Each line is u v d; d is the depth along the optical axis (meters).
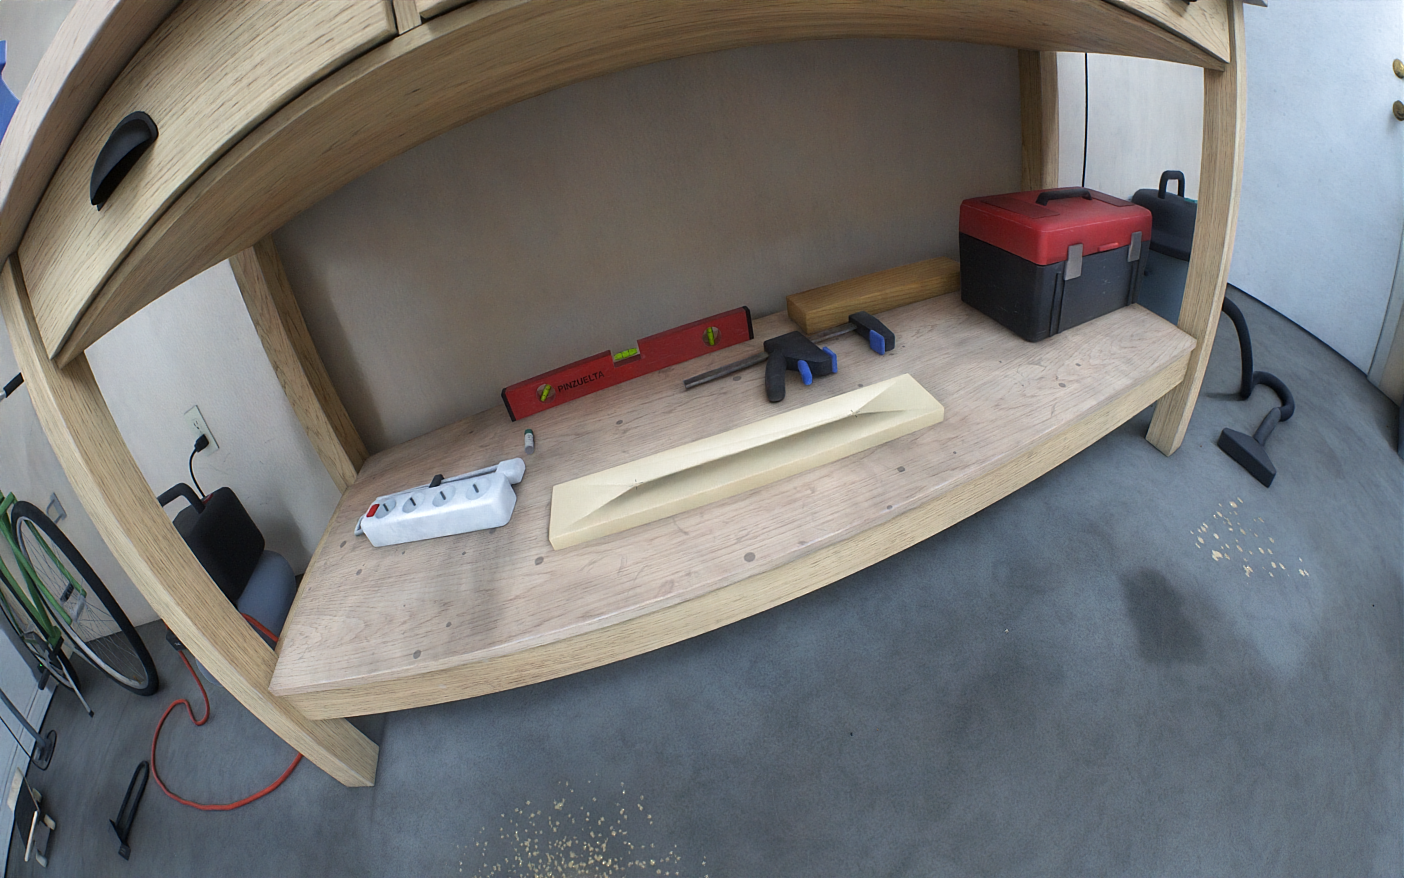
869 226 0.911
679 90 0.703
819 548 0.461
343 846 0.401
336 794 0.469
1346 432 0.454
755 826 0.440
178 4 0.089
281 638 0.457
